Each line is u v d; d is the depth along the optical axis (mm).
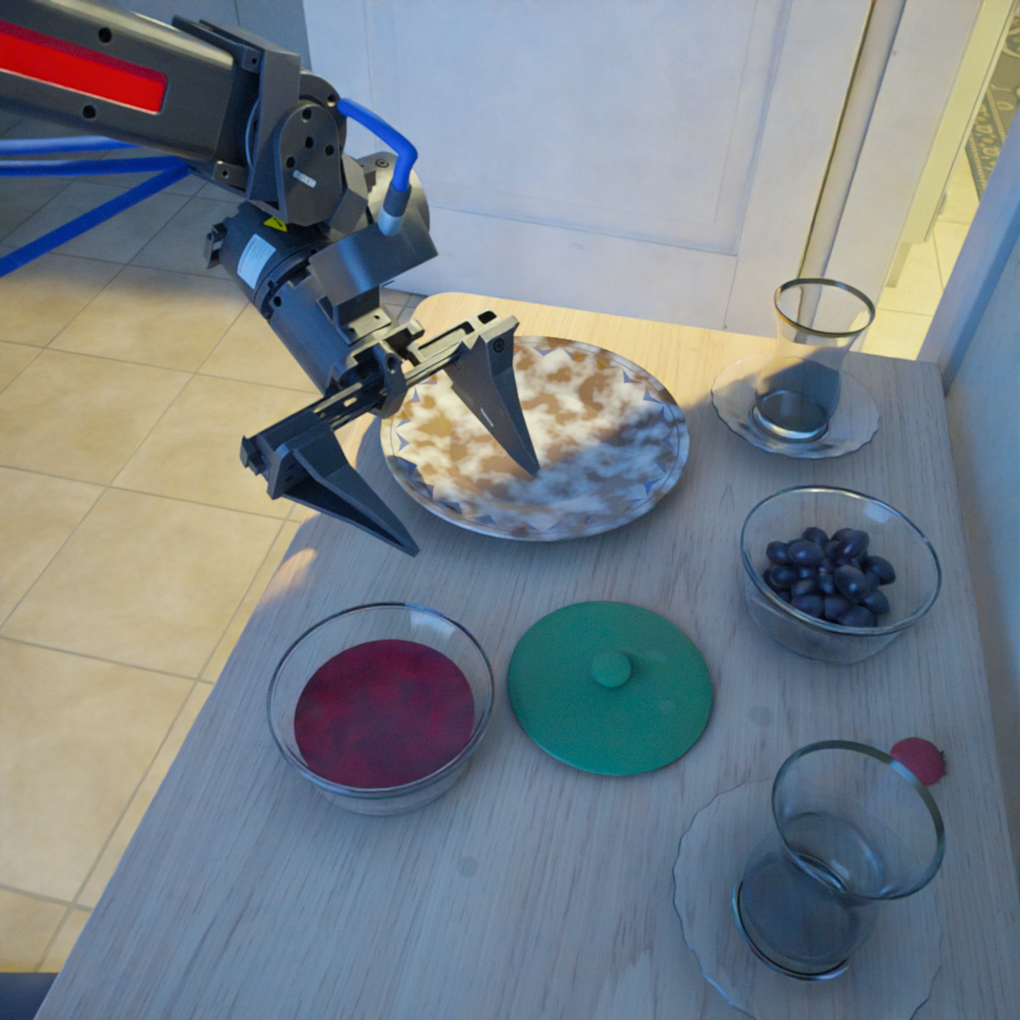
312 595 530
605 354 664
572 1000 385
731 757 464
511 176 1823
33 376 1855
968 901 417
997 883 423
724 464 614
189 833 431
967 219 2383
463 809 442
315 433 451
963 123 1862
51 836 1199
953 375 719
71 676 1368
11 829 1204
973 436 653
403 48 1707
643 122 1679
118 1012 378
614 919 408
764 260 1793
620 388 645
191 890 413
